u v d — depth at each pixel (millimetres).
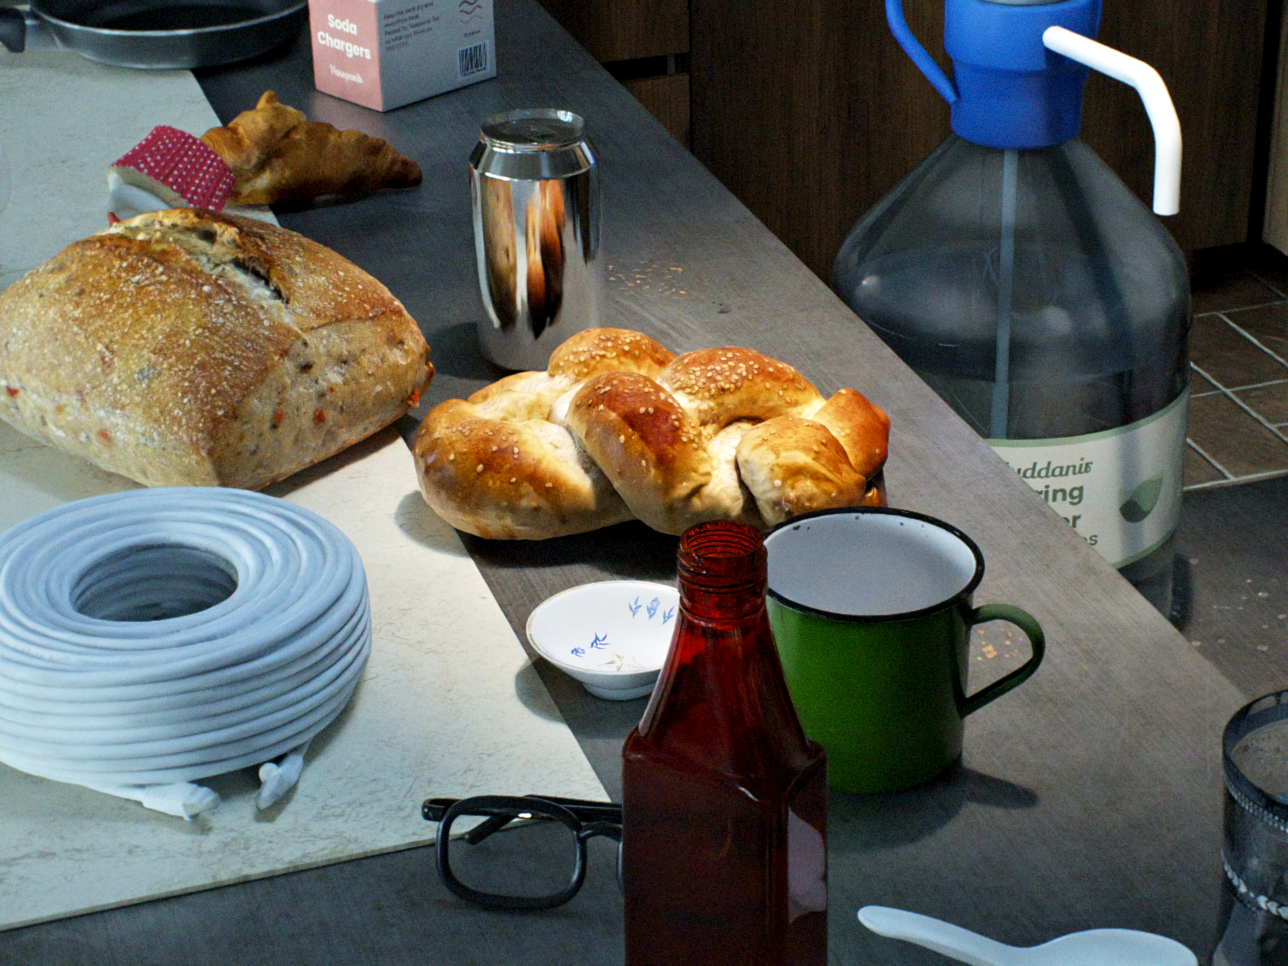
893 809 1022
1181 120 4202
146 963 946
